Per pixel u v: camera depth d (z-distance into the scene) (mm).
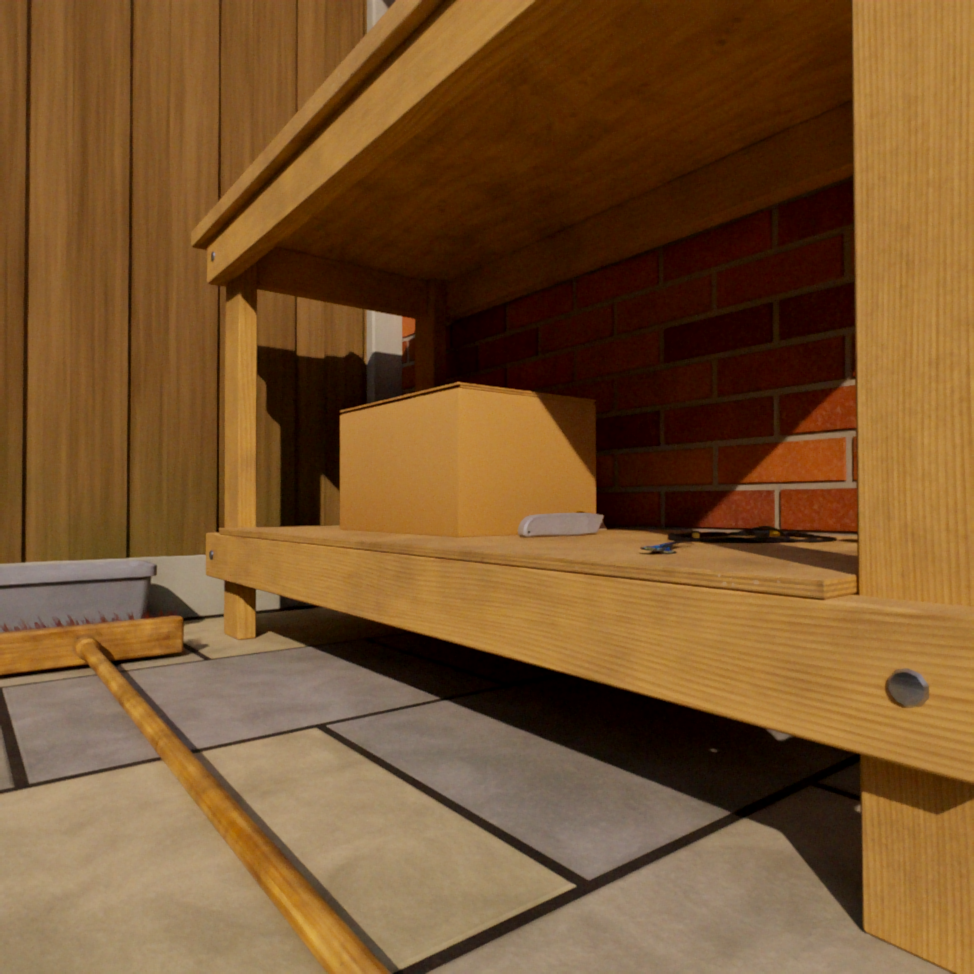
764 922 454
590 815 611
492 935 443
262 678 1092
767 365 1116
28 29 1505
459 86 771
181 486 1670
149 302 1644
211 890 493
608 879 509
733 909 469
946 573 406
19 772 715
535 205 1287
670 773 706
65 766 727
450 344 1826
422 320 1741
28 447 1493
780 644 446
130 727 854
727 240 1175
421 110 818
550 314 1521
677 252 1257
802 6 773
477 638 701
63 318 1536
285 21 1848
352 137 933
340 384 1929
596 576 575
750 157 1070
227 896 485
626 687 547
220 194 1748
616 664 555
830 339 1036
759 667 457
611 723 866
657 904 475
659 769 716
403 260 1576
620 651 552
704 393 1209
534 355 1565
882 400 435
